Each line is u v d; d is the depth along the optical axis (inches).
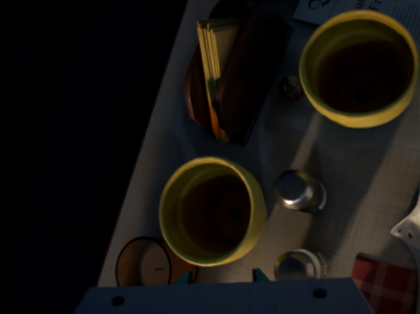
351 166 15.04
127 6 39.62
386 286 13.58
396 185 14.17
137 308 6.51
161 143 19.28
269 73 16.98
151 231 18.48
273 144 16.64
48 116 47.13
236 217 16.71
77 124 39.29
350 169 15.03
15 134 39.10
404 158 14.23
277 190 12.69
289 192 12.43
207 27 13.57
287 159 16.23
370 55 14.18
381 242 14.01
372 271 13.91
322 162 15.57
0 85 36.21
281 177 12.72
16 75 37.60
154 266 16.36
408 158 14.17
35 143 46.33
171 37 35.82
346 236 14.60
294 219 15.60
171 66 19.98
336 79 15.17
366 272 13.99
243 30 13.97
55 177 38.94
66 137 39.49
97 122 38.26
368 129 15.03
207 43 13.74
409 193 13.91
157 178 18.96
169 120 19.35
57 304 35.73
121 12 39.75
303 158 15.94
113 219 34.70
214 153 17.83
